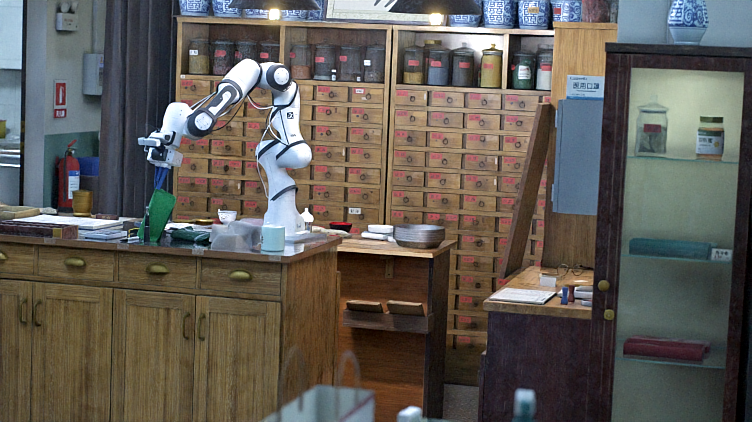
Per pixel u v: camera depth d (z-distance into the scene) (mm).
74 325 6005
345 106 8212
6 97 13326
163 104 9258
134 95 9297
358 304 6905
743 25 4850
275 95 6238
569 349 5363
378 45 8556
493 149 8028
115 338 5961
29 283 6035
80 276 6001
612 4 7829
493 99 8005
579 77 5298
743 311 4534
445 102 8072
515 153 8000
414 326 6888
